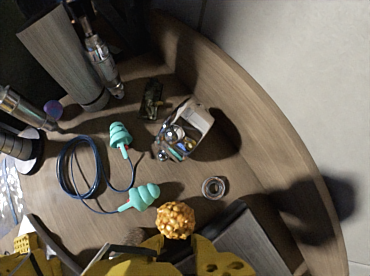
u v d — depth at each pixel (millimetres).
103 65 121
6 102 61
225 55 119
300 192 98
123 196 146
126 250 54
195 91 194
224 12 98
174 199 151
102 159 159
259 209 150
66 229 118
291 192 111
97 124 176
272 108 100
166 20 143
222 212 136
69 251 106
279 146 106
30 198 121
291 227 128
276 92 107
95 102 165
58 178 133
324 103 67
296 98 90
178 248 112
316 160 92
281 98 105
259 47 95
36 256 59
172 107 194
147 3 186
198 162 169
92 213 133
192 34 129
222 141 182
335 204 76
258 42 92
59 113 161
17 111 77
